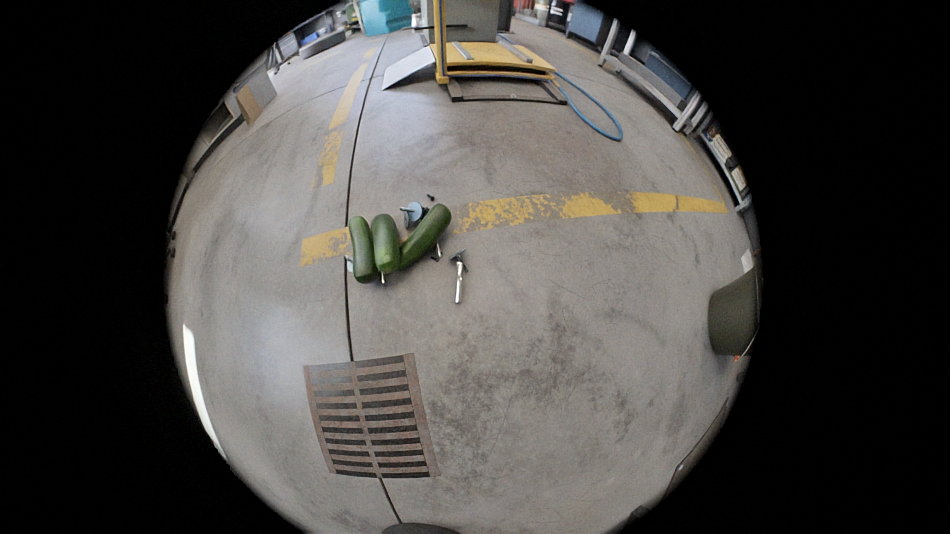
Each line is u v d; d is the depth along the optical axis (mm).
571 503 226
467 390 302
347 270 353
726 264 390
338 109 517
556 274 359
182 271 337
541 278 356
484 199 401
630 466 241
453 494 244
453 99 497
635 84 836
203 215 410
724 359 290
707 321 331
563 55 804
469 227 381
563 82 612
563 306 342
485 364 314
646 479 216
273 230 378
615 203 414
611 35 482
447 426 284
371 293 342
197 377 238
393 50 734
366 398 292
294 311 328
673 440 243
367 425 278
